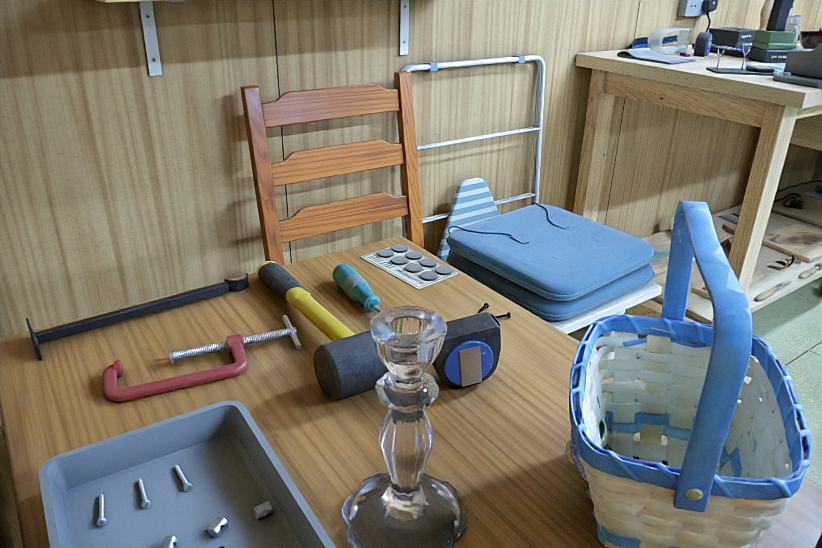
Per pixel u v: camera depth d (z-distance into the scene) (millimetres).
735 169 2671
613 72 1774
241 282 833
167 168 1316
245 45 1311
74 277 1291
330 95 1391
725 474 523
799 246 2266
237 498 510
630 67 1722
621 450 567
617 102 2059
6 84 1095
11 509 649
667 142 2307
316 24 1381
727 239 2300
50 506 458
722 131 2497
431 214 1784
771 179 1533
